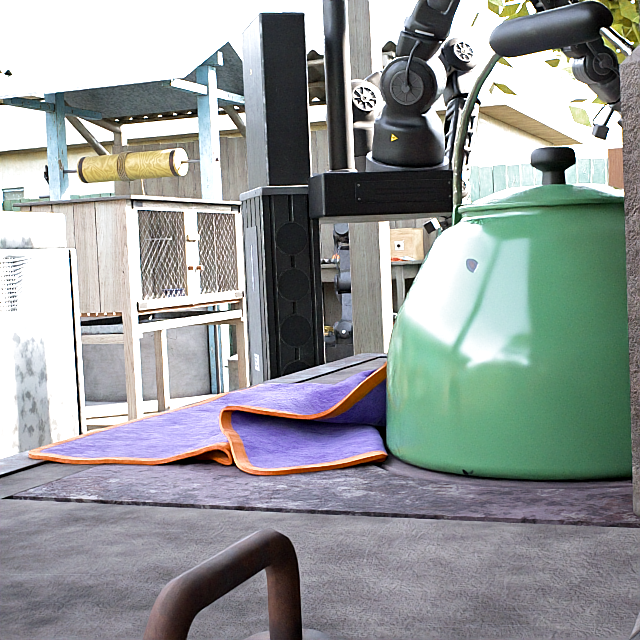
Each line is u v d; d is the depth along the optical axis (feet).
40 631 1.182
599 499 1.663
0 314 8.748
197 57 21.609
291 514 1.673
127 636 1.155
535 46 2.056
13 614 1.244
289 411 2.221
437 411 1.890
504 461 1.811
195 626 1.178
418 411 1.931
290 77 7.044
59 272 9.615
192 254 18.250
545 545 1.434
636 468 0.488
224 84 24.017
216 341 22.514
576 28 1.968
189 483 1.923
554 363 1.780
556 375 1.779
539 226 1.879
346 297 27.471
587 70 6.561
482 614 1.175
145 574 1.384
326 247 31.179
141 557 1.465
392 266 28.571
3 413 8.745
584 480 1.802
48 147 24.047
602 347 1.775
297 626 1.047
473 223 1.981
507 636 1.105
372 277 10.160
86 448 2.289
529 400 1.791
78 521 1.687
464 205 2.060
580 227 1.863
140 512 1.730
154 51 22.774
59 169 23.988
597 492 1.710
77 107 25.649
